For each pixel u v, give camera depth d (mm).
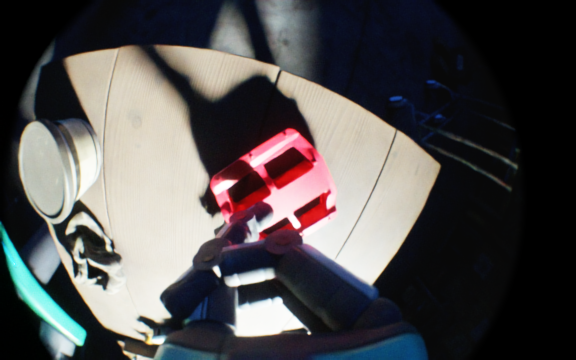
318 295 54
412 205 232
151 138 138
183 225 182
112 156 135
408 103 792
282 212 163
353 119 158
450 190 1463
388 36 691
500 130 930
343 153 174
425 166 202
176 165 153
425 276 2121
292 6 600
